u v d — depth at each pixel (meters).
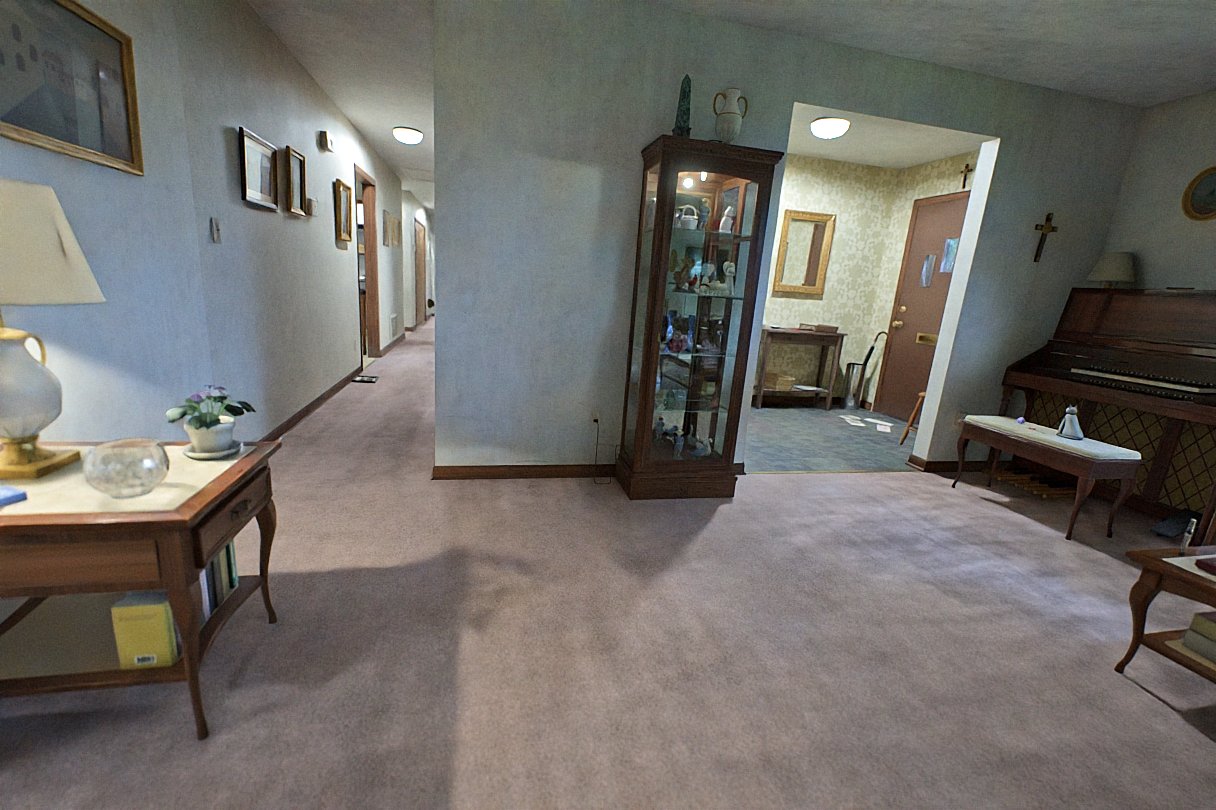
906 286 5.059
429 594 1.806
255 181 2.866
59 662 1.180
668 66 2.578
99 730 1.207
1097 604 2.061
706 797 1.155
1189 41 2.465
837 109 2.823
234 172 2.647
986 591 2.095
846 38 2.676
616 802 1.129
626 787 1.164
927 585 2.108
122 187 1.831
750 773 1.221
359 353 5.424
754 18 2.549
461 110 2.424
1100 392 2.922
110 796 1.063
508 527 2.333
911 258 5.006
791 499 2.902
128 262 1.868
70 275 1.129
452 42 2.350
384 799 1.098
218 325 2.514
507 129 2.487
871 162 4.979
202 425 1.294
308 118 3.738
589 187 2.635
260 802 1.074
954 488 3.280
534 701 1.382
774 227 2.907
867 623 1.827
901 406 5.094
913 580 2.138
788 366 5.429
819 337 5.108
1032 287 3.405
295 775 1.135
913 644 1.732
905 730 1.378
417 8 2.696
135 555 1.058
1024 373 3.333
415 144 5.613
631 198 2.694
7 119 1.377
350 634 1.582
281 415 3.329
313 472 2.782
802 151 4.782
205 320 2.395
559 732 1.293
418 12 2.737
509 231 2.601
